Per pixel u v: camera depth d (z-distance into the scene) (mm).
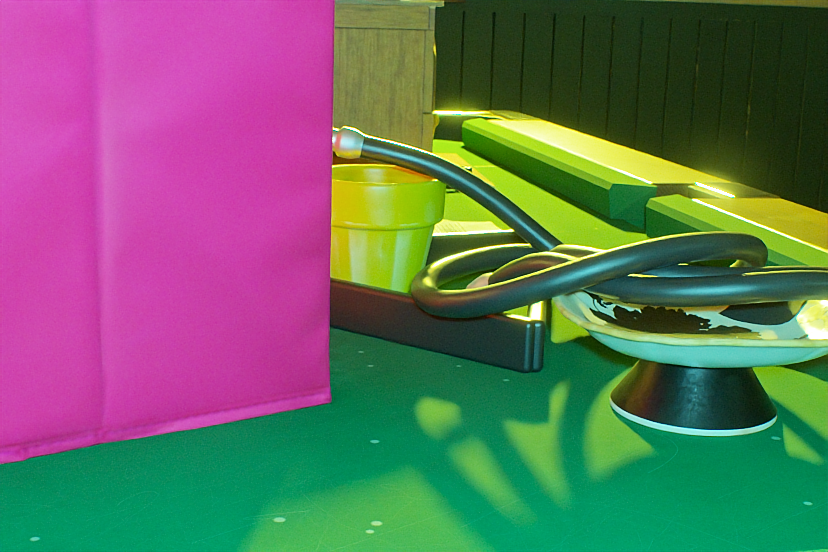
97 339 570
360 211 822
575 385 702
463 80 3546
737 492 549
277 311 622
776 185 3817
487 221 1241
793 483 561
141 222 570
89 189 552
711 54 3676
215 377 611
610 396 671
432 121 1533
